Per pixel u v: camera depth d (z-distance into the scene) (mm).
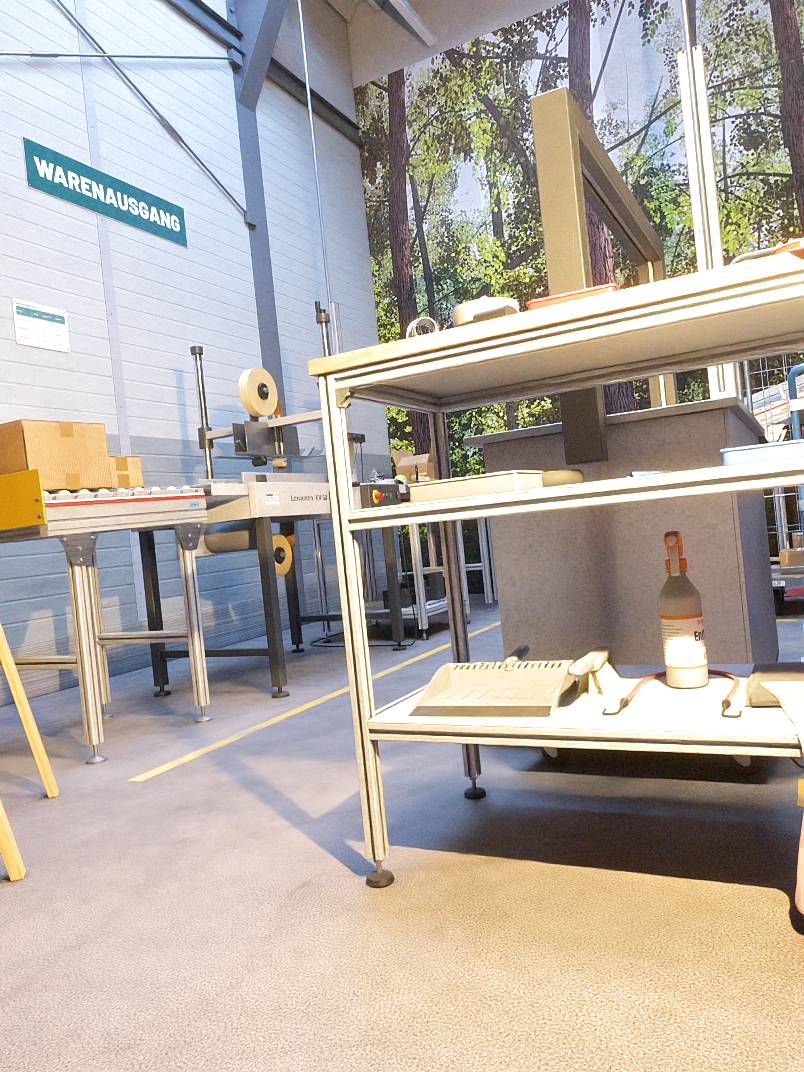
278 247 5645
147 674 3972
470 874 1350
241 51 5378
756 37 5393
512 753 2020
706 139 2621
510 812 1616
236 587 4922
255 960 1141
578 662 1272
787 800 1533
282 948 1167
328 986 1057
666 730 1107
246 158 5393
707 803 1559
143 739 2580
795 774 1669
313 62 6298
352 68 6845
